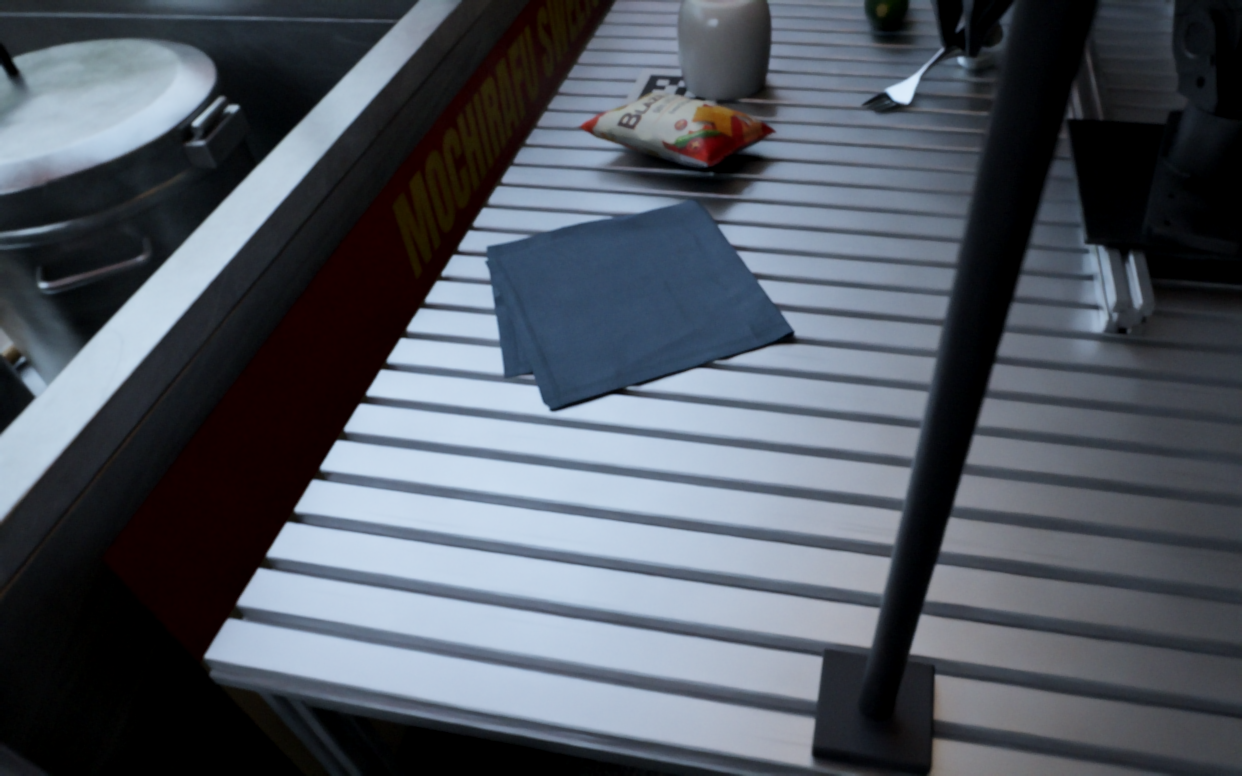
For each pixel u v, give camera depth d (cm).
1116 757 45.3
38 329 90.0
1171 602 50.2
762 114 89.8
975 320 25.5
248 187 68.6
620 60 99.8
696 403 63.9
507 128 106.7
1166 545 52.8
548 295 71.0
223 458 63.9
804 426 60.7
